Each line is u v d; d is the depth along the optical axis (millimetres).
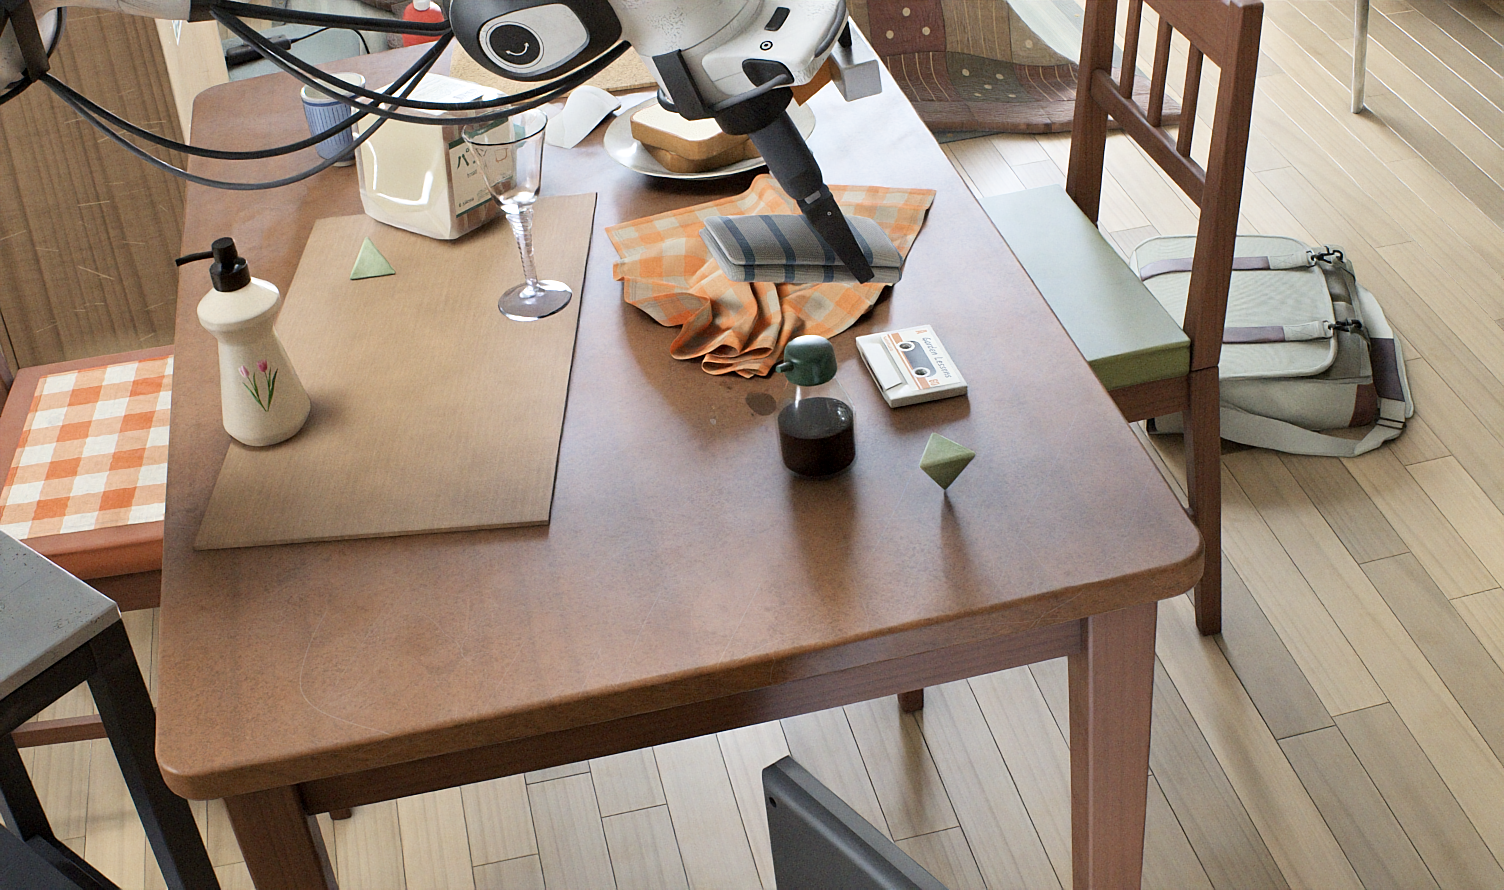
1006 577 1433
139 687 1603
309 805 1442
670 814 2265
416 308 1820
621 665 1395
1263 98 3600
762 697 1473
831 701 1489
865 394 1642
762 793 2278
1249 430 2712
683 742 2361
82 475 2155
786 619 1419
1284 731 2270
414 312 1814
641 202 1954
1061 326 1699
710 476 1569
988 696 2374
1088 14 2345
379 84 2261
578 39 1232
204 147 2175
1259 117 3538
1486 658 2330
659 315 1747
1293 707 2301
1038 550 1454
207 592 1508
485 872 2214
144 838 2301
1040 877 2130
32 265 2869
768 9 1252
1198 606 2402
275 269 1921
